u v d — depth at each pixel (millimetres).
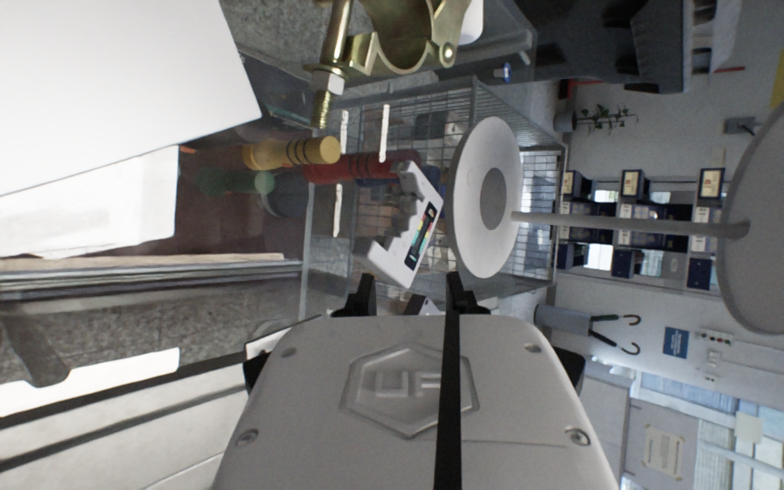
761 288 304
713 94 3041
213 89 186
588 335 3372
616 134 3459
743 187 362
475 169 404
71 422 182
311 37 1365
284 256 823
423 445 87
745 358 2892
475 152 400
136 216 602
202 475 228
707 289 1162
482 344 126
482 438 89
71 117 147
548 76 1648
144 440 202
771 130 337
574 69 1556
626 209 1346
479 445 87
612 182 3511
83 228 554
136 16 160
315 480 81
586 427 94
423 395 105
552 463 83
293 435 93
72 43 146
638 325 3317
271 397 108
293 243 839
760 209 327
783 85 2808
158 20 166
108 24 153
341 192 1347
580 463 84
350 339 132
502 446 87
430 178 544
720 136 3006
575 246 1527
